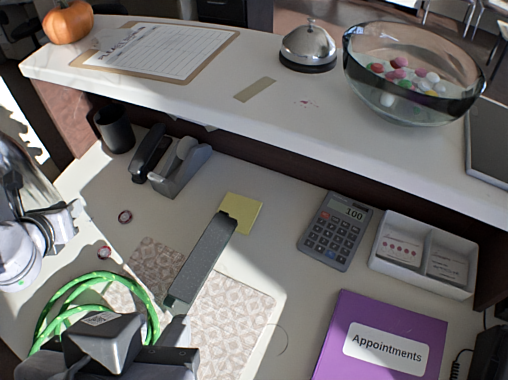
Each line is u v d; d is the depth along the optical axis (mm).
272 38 470
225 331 489
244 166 696
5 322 483
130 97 415
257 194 651
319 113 356
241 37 474
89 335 128
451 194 293
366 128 341
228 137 672
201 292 529
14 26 2420
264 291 531
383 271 530
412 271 493
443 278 503
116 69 429
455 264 517
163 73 412
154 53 449
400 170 306
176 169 678
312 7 3037
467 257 540
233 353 467
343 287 530
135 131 778
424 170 304
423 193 311
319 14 2918
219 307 513
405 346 442
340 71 410
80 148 718
